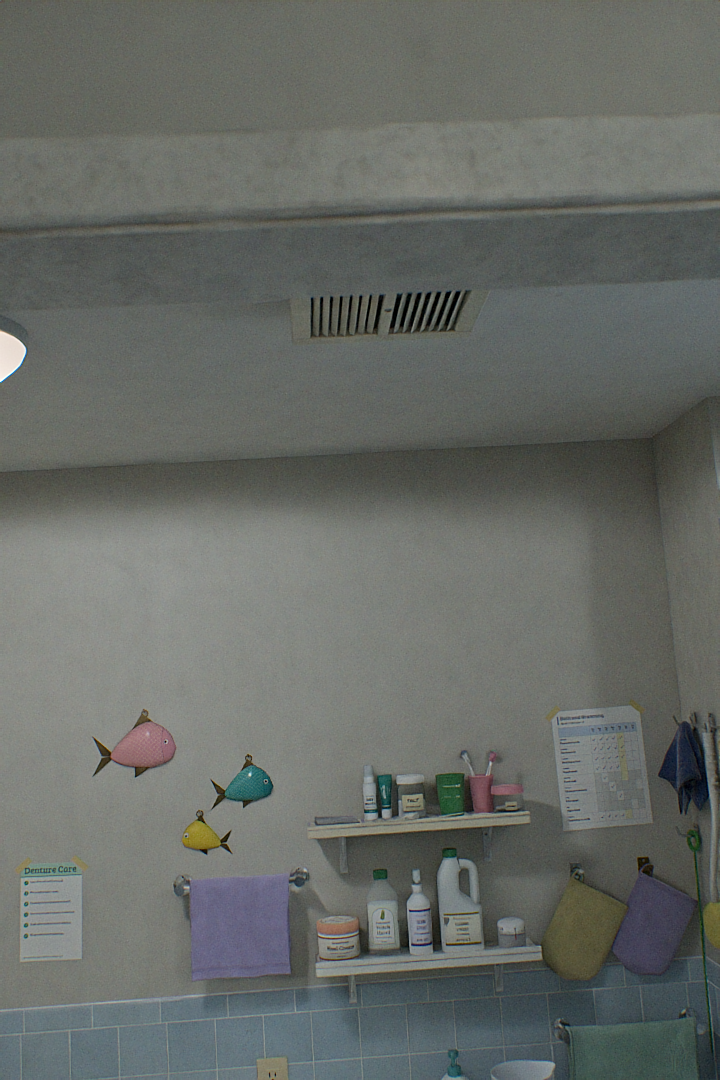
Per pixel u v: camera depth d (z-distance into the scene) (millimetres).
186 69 594
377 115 595
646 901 2456
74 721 2494
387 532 2588
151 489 2580
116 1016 2400
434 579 2576
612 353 1922
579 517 2612
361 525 2588
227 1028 2405
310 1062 2402
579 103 601
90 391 1952
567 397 2209
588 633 2572
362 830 2343
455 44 603
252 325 1655
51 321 1583
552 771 2521
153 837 2463
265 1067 2391
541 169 575
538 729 2534
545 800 2511
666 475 2555
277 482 2595
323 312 1474
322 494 2595
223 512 2579
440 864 2480
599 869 2493
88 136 569
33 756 2479
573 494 2619
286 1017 2414
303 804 2487
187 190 565
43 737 2486
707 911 2292
